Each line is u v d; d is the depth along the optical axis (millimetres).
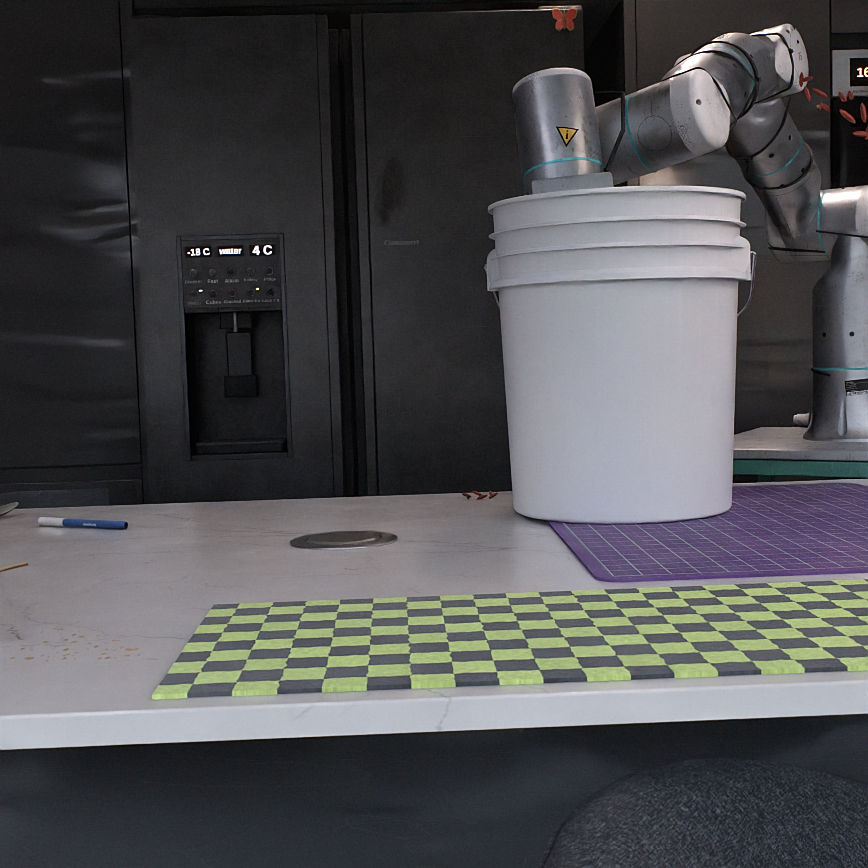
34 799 1084
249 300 2464
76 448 2614
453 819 1098
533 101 1451
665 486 1348
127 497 2625
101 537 1399
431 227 2468
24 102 2559
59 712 722
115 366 2604
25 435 2608
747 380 2653
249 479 2491
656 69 2599
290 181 2452
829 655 782
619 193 1310
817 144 2622
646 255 1317
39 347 2596
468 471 2505
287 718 724
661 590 997
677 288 1328
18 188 2571
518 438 1426
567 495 1370
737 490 1614
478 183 2465
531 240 1363
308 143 2448
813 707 734
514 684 750
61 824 1086
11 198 2572
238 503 1666
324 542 1288
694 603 945
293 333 2473
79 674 805
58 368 2601
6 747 719
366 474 2500
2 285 2584
